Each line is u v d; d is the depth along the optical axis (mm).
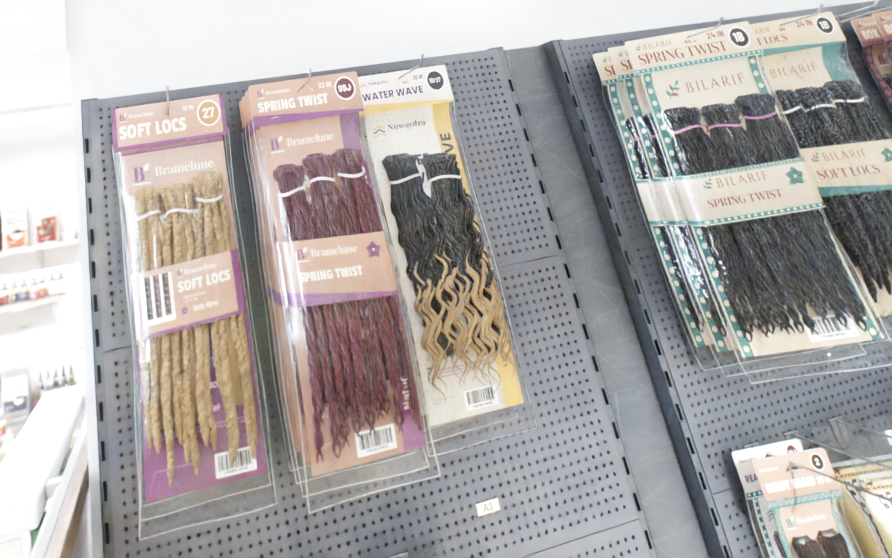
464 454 889
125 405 845
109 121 983
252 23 1160
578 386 949
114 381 853
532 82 1166
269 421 865
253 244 949
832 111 1047
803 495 883
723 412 970
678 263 1019
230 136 1005
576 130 1128
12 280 3493
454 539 849
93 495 857
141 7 1135
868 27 1280
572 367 958
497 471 939
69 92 2451
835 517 882
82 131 972
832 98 1074
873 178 1001
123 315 885
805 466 876
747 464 926
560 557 861
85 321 934
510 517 870
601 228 1081
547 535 869
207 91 1027
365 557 825
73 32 1097
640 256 1043
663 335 1000
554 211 1078
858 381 1024
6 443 2759
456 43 1215
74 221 3659
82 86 1064
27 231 3486
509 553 853
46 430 1063
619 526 888
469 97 1101
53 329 3436
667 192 1019
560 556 862
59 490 811
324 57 1158
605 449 922
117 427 834
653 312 1011
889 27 1234
